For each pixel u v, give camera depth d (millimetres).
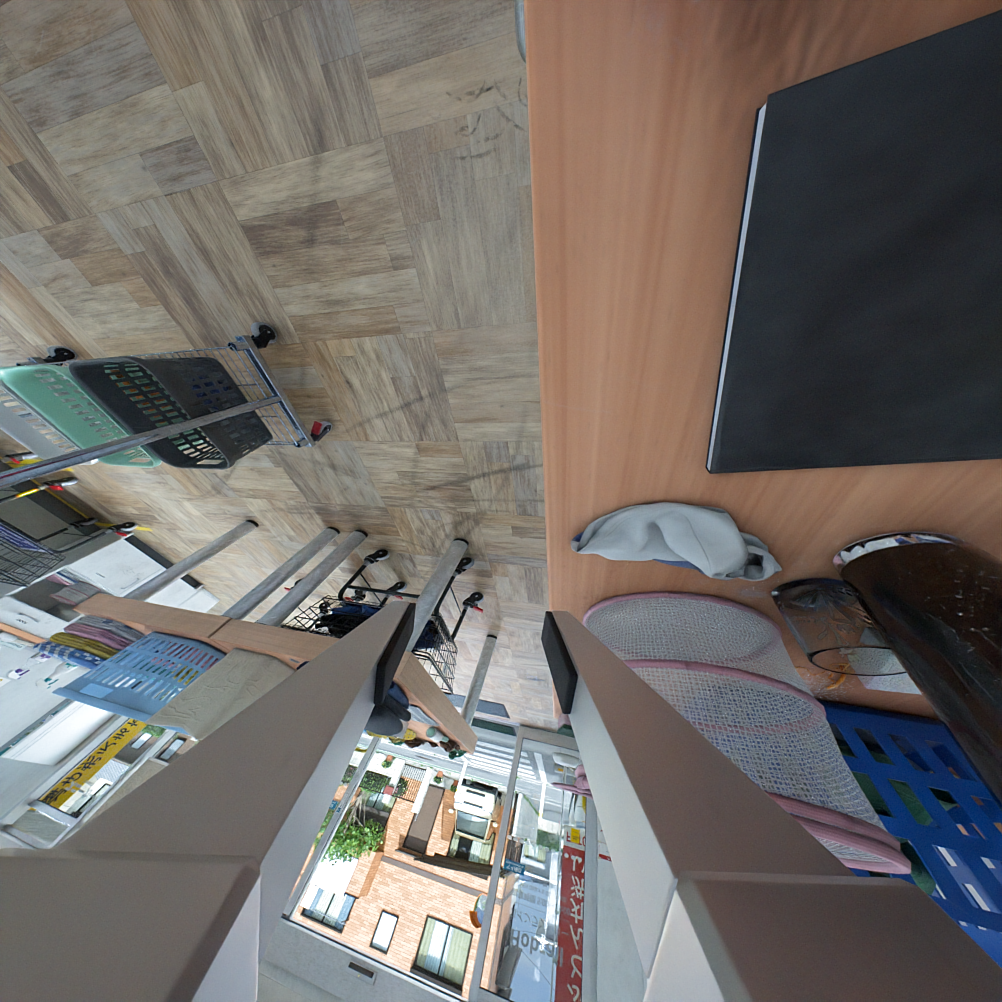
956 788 278
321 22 597
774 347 135
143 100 727
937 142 93
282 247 876
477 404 1080
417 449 1277
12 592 2002
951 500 173
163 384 822
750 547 214
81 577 2292
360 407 1194
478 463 1259
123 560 2463
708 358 152
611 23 96
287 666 1186
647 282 137
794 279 120
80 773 4496
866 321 123
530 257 773
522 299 838
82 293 1113
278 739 51
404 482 1429
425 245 802
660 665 230
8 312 1244
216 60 660
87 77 721
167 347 1195
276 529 1983
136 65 690
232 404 1005
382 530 1735
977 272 109
